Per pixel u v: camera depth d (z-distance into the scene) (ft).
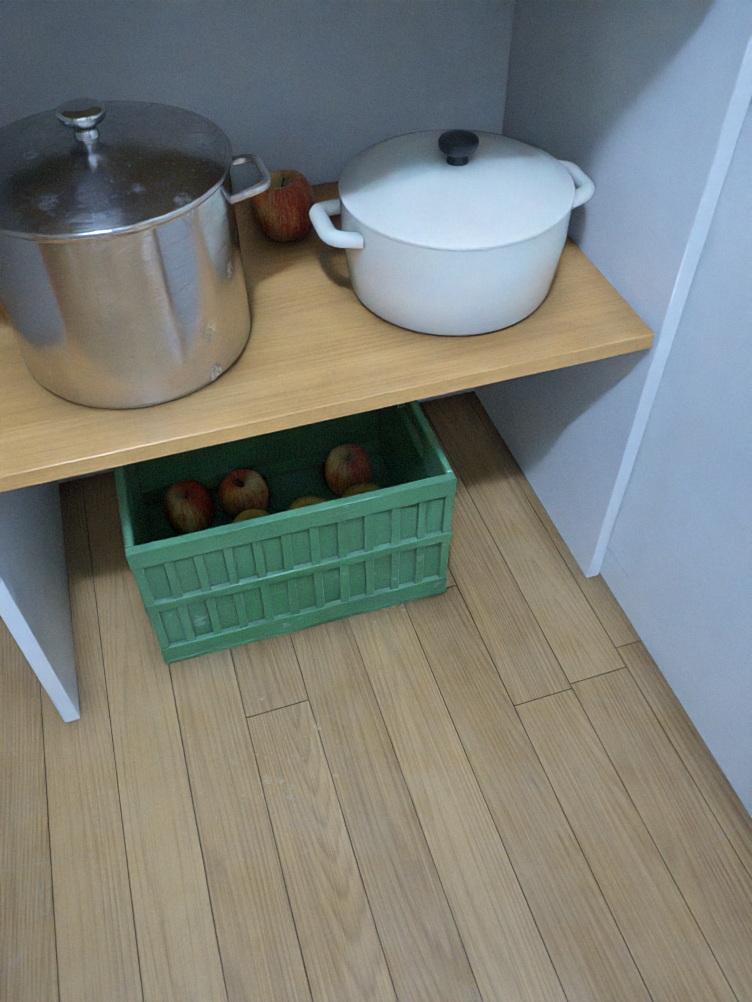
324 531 3.412
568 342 2.901
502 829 3.226
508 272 2.720
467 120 3.683
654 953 2.937
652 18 2.585
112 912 3.041
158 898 3.072
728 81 2.335
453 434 4.668
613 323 2.970
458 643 3.776
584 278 3.154
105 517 4.289
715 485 2.969
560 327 2.957
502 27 3.438
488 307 2.813
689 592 3.300
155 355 2.551
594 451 3.623
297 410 2.684
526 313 2.945
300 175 3.246
